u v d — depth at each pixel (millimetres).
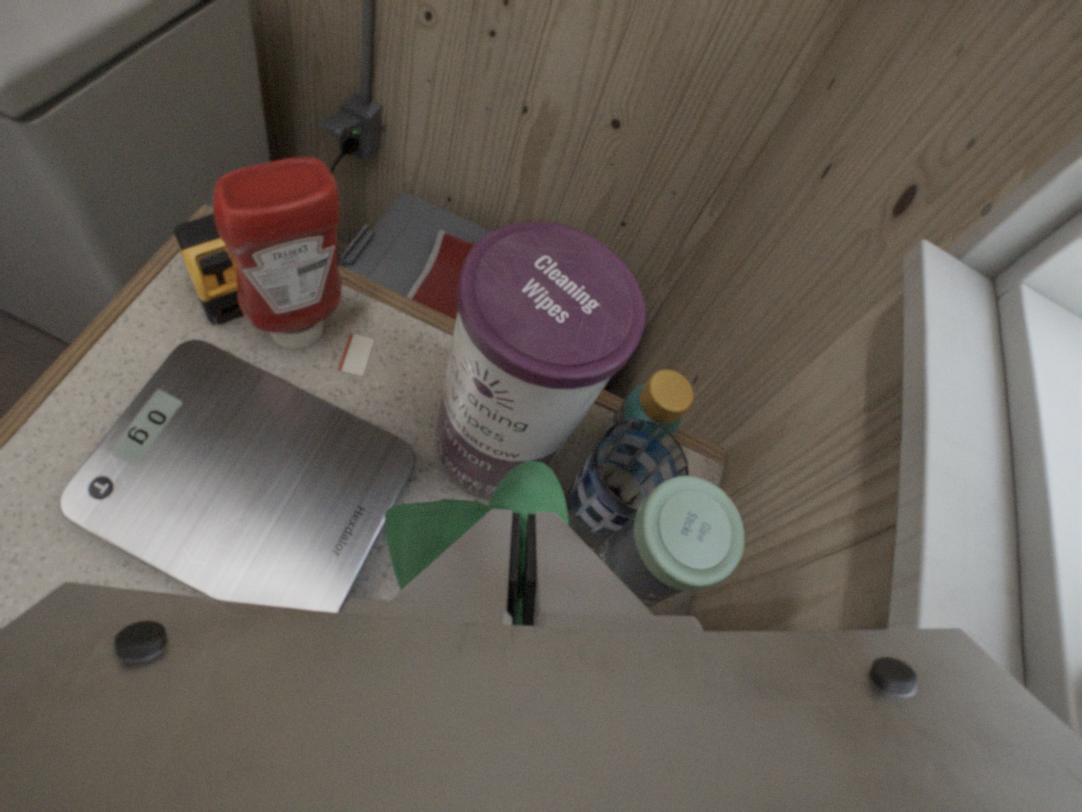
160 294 503
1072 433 253
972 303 307
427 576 119
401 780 56
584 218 1324
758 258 776
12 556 384
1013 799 57
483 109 1185
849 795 57
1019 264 305
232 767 55
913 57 515
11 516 395
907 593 221
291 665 71
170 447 431
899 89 519
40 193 803
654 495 290
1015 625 218
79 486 401
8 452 413
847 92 677
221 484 429
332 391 504
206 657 70
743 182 1097
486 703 68
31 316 1261
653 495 290
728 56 933
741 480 520
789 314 578
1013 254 308
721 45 923
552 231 365
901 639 84
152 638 69
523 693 70
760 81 946
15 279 1115
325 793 54
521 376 323
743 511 487
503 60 1081
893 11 625
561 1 955
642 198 1227
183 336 491
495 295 333
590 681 73
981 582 223
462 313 329
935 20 498
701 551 283
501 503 164
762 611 384
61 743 55
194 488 422
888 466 319
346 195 1525
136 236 965
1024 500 242
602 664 77
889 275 407
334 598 415
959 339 289
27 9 697
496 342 319
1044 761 62
